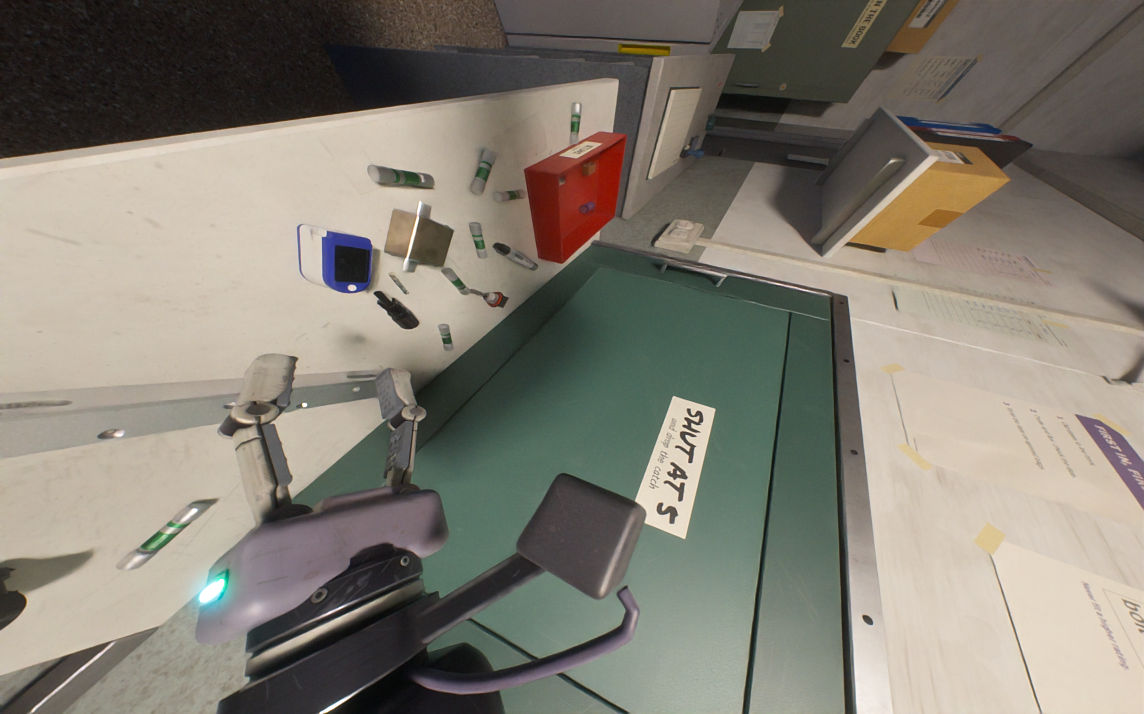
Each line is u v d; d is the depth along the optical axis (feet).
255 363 0.388
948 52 5.152
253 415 0.332
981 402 1.469
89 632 0.687
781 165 4.321
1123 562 1.022
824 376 1.443
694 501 1.040
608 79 1.464
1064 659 0.848
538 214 1.383
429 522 0.338
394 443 0.447
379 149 0.717
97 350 0.499
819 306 1.834
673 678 0.749
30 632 0.599
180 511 0.720
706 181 3.694
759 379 1.431
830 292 1.923
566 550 0.204
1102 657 0.853
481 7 3.473
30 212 0.395
